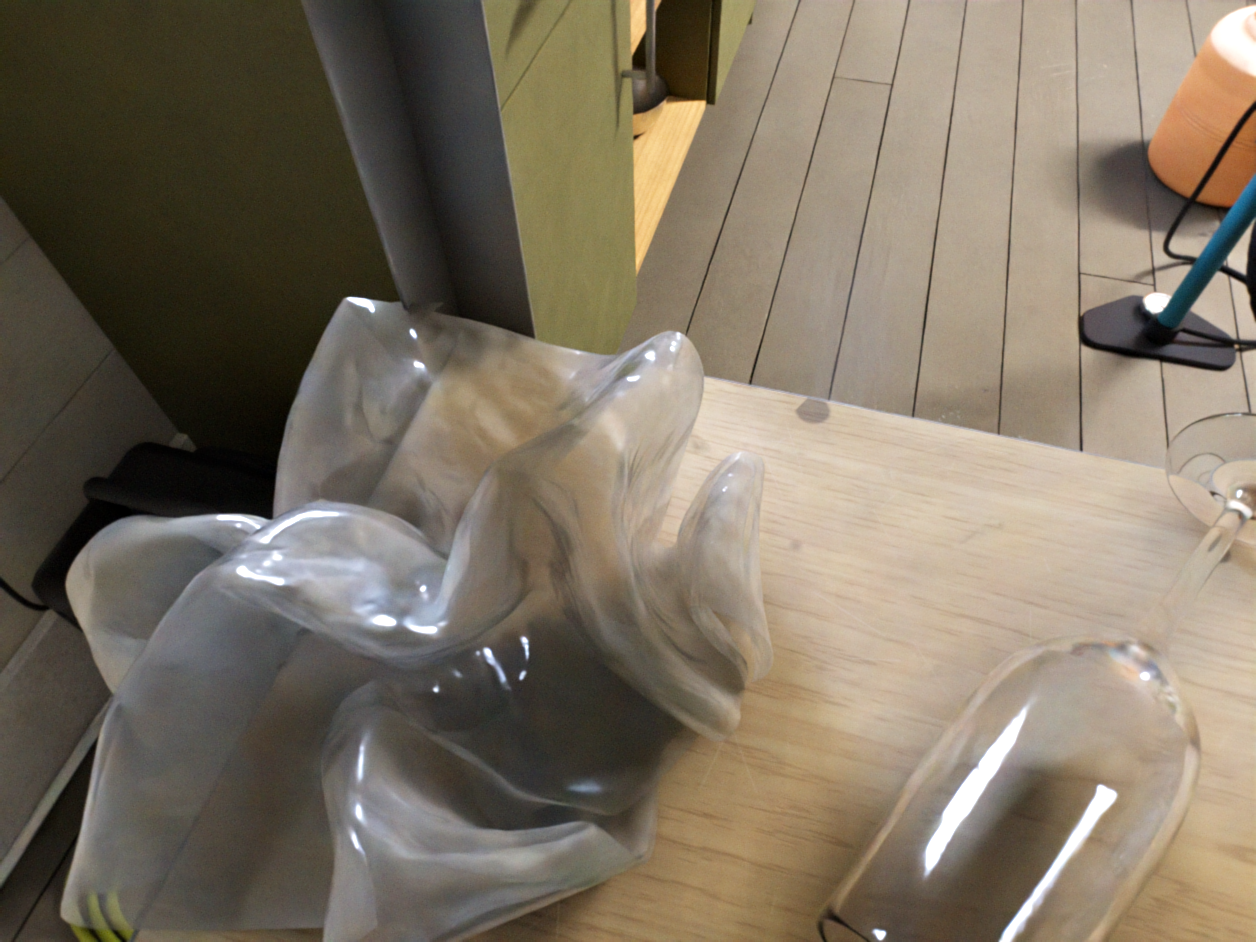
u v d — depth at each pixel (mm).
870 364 1550
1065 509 324
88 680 1175
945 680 288
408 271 330
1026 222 1759
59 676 1123
